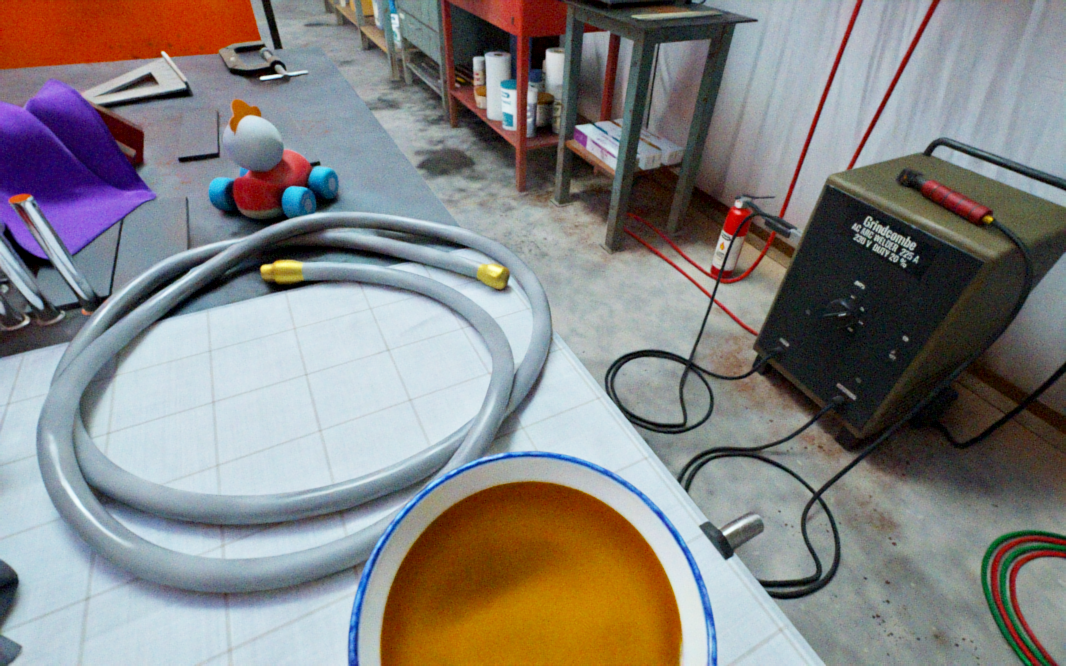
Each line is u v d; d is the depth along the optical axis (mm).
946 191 1041
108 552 226
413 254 420
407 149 2736
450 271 421
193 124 628
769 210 2074
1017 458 1354
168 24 1384
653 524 195
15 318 347
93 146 478
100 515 236
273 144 442
